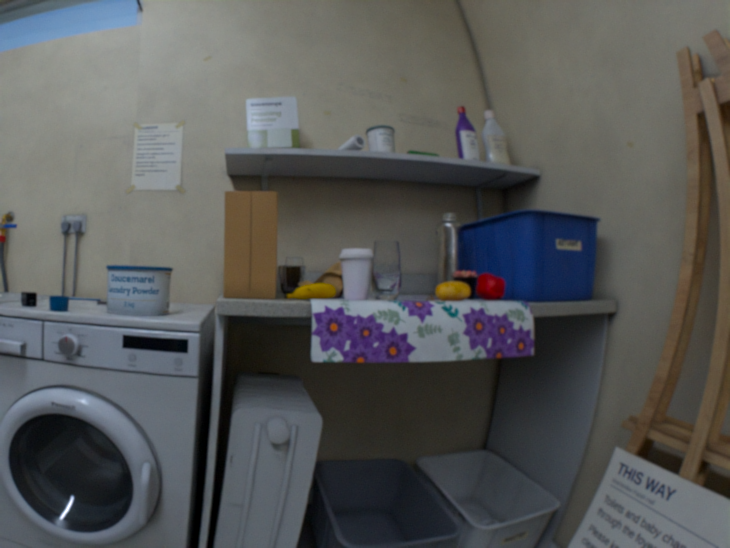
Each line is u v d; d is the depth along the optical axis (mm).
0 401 878
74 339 817
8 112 1670
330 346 698
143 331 798
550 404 744
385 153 1038
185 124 1461
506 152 995
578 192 685
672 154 272
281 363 1328
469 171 1016
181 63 1480
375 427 1222
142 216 1482
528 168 895
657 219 352
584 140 622
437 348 639
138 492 737
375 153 1046
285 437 794
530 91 855
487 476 964
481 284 713
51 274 1562
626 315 468
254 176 1388
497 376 1099
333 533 815
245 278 847
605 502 274
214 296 1401
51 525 786
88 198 1540
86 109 1569
